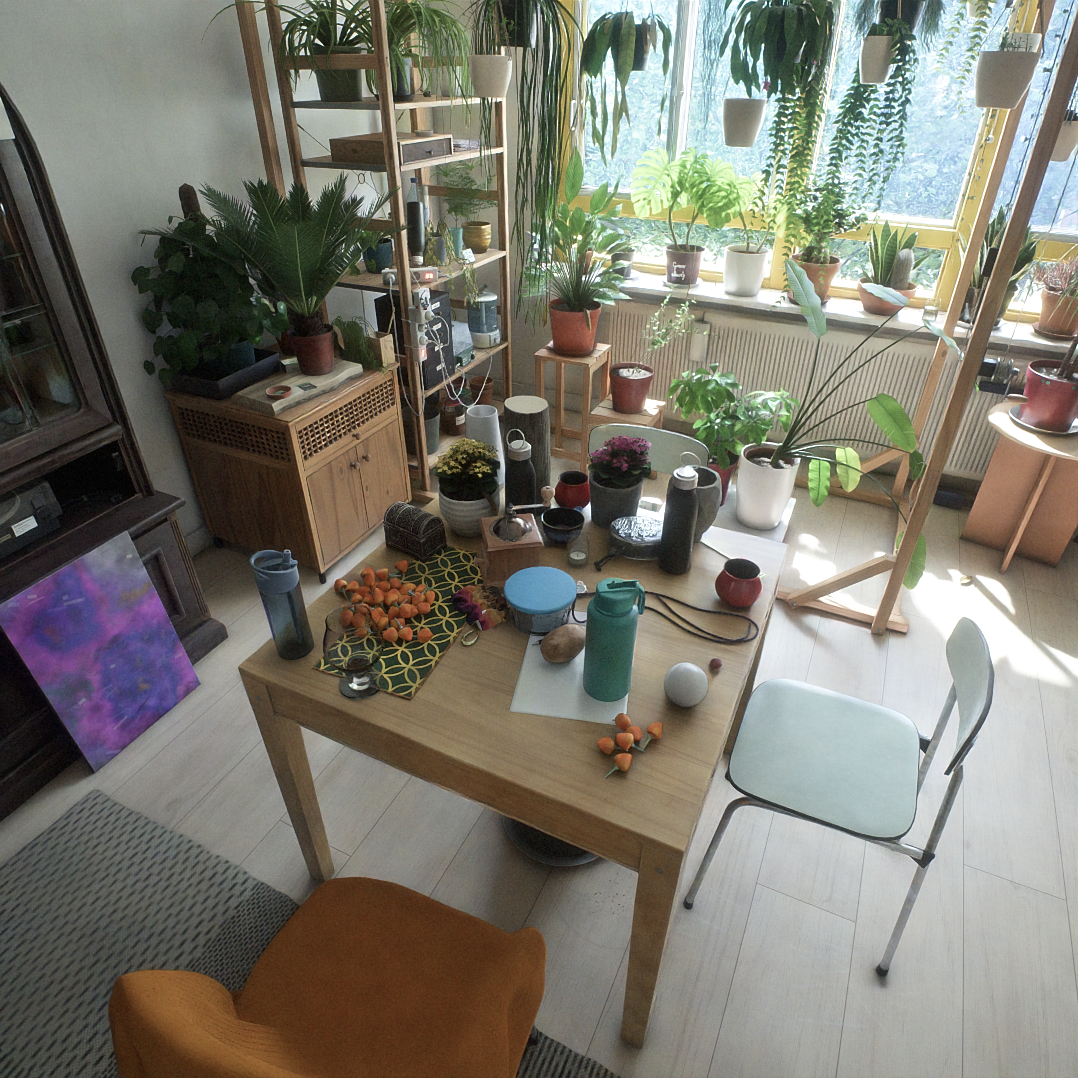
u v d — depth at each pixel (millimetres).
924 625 2608
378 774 2050
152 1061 793
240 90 2588
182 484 2806
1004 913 1712
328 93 2581
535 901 1741
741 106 2336
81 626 1941
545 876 1796
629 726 1216
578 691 1318
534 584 1456
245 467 2624
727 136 2424
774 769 1520
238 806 1954
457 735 1231
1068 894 1750
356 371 2681
